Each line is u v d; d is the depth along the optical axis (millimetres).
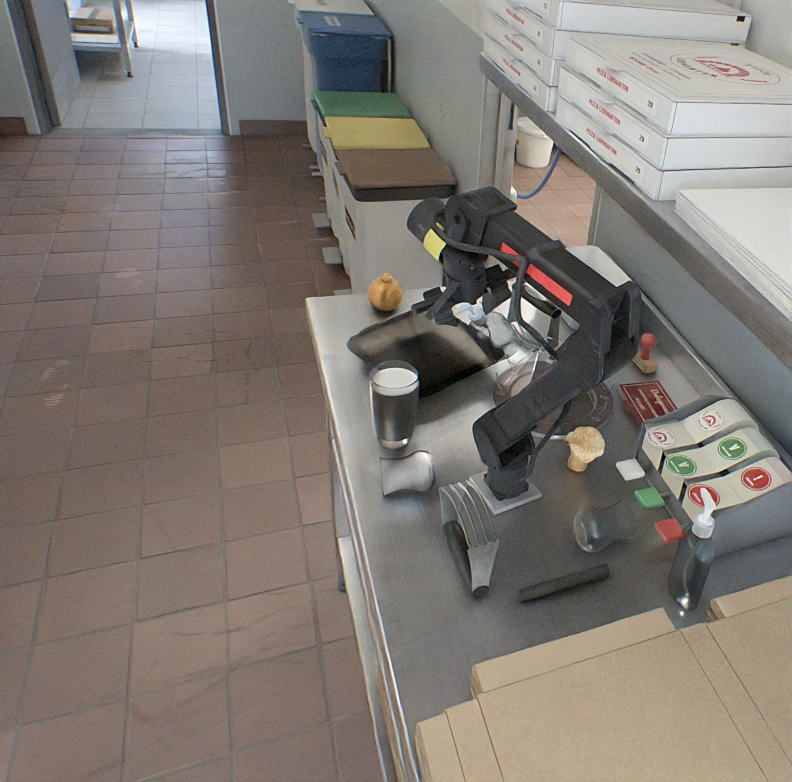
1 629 1783
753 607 996
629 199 922
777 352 692
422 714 854
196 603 1916
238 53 4389
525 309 1642
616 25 1101
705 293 1441
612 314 918
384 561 1024
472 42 2600
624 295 933
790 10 1143
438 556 1044
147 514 2127
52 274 3064
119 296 3006
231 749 1635
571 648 904
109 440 2343
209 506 2184
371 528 1068
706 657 921
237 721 1685
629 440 1318
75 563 1960
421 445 1228
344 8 4022
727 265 768
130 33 5453
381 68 4144
